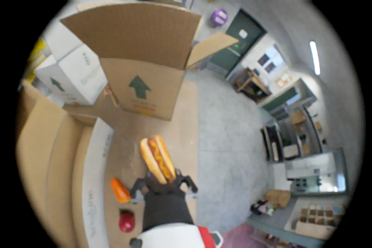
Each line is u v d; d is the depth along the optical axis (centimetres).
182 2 26.6
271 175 179.6
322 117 66.7
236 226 93.7
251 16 69.7
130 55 9.9
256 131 216.8
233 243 74.4
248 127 205.2
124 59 10.8
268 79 216.1
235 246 70.9
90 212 7.7
